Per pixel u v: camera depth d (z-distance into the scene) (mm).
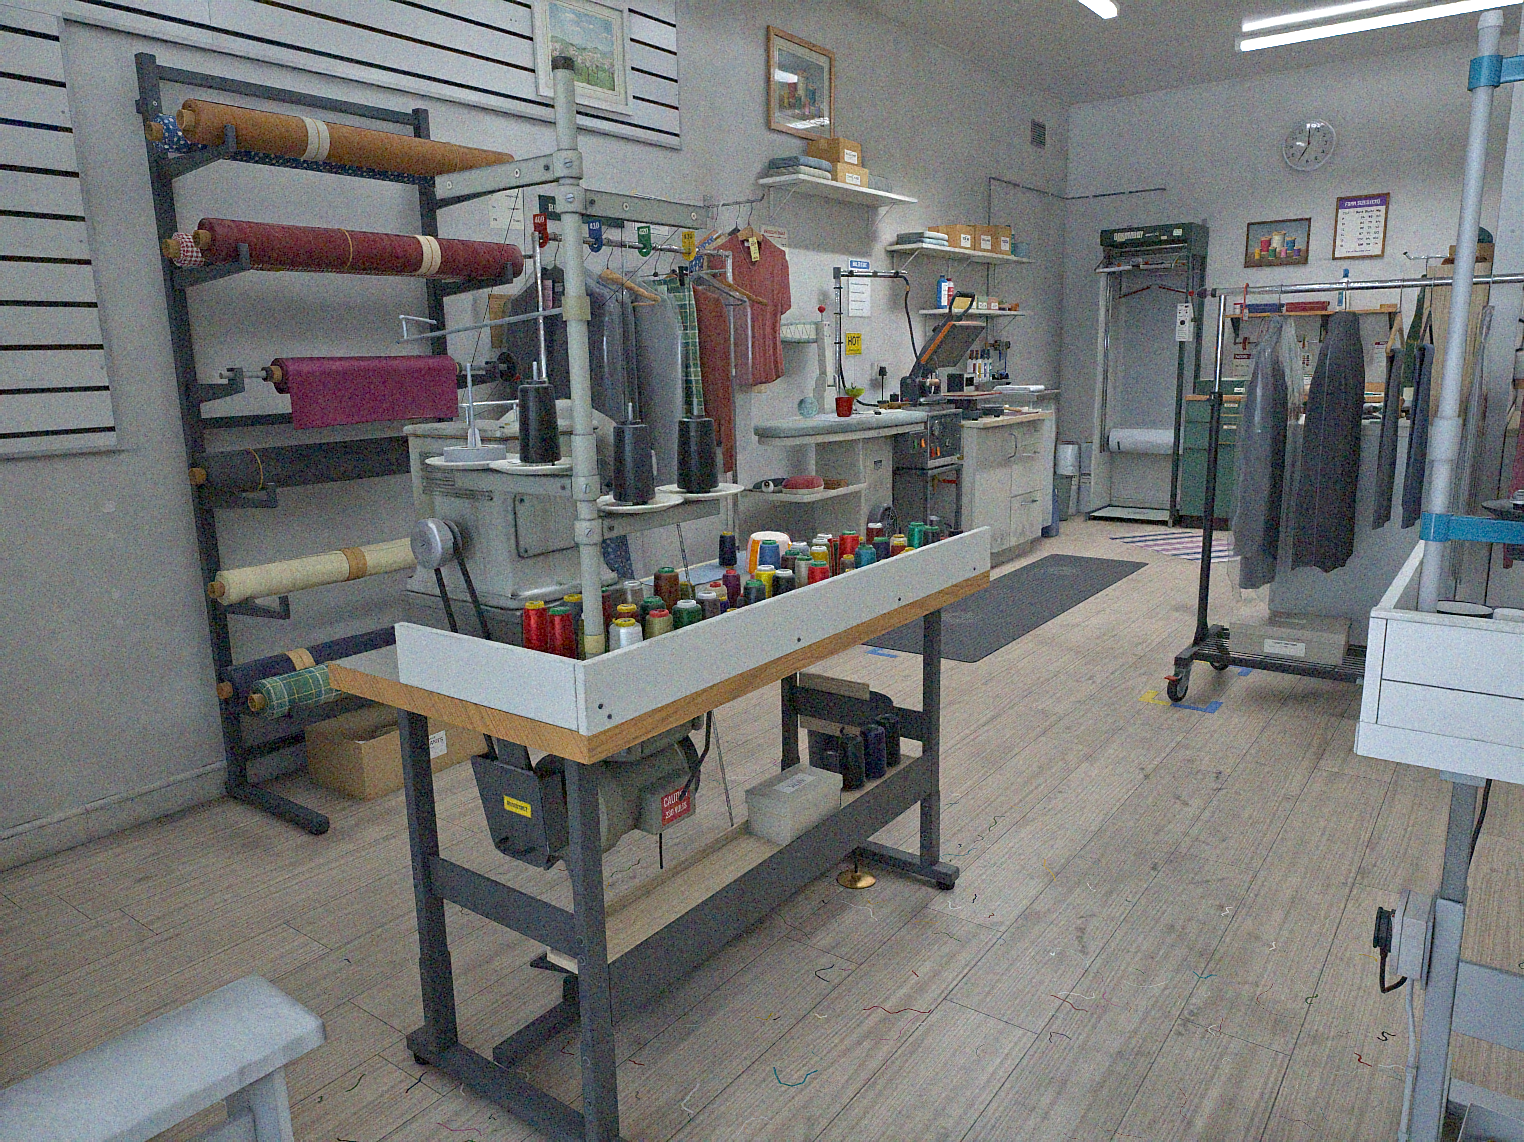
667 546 4364
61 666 2585
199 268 2550
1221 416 6565
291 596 3050
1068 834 2590
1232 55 6130
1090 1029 1850
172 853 2598
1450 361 1105
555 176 1254
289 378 2627
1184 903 2259
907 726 2339
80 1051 1853
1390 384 3127
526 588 1607
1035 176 6976
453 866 1661
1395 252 6331
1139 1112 1647
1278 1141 1581
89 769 2660
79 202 2499
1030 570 5637
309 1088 1745
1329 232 6517
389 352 3227
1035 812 2717
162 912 2319
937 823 2348
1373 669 1168
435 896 1719
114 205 2575
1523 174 3186
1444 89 6054
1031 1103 1672
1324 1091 1684
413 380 2914
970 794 2836
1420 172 6189
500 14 3408
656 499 1456
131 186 2602
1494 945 2077
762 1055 1801
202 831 2717
